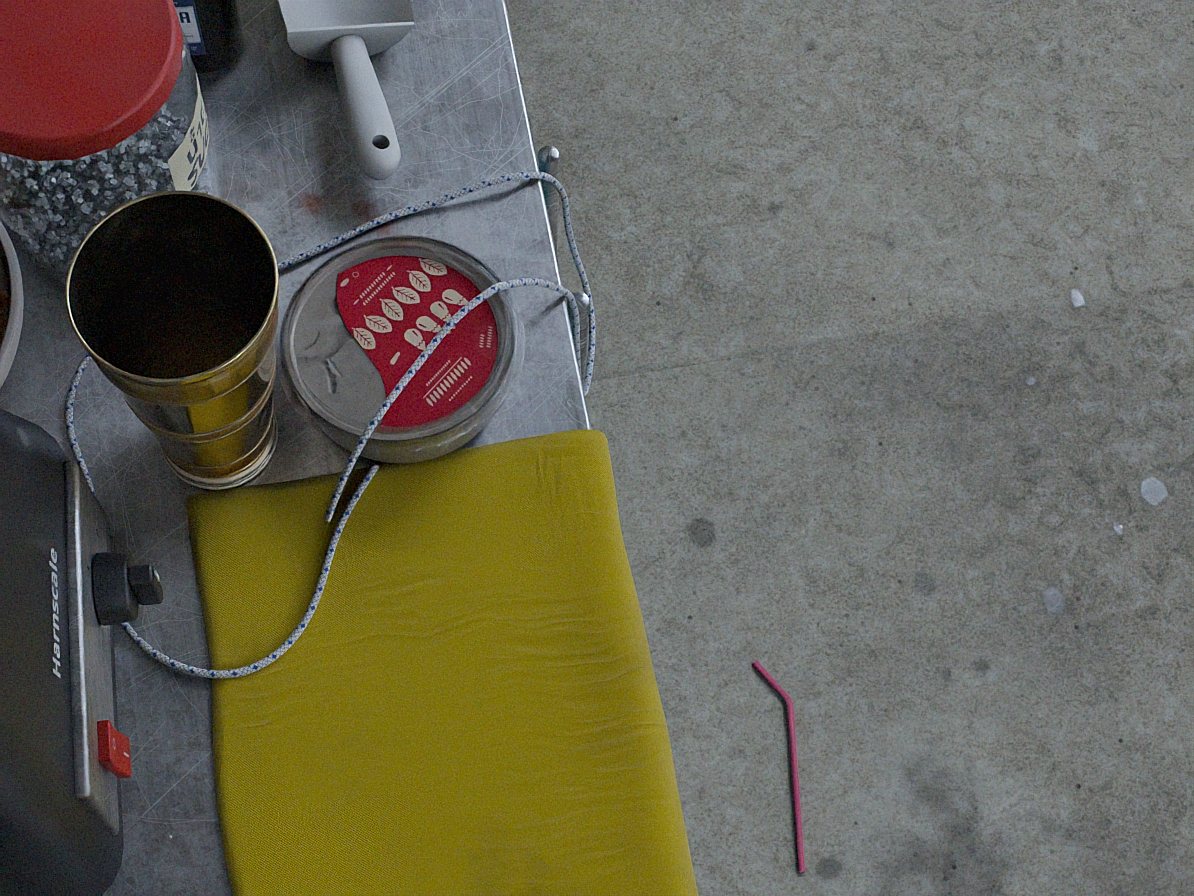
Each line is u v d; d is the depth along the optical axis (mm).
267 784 1026
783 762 1944
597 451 1091
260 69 1175
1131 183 2172
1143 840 1922
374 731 1038
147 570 979
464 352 1071
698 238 2138
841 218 2150
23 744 879
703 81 2205
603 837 1021
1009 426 2070
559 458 1088
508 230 1141
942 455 2058
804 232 2143
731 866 1908
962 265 2133
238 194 1146
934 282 2126
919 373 2089
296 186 1148
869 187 2163
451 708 1043
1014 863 1913
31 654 902
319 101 1168
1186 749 1954
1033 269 2133
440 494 1082
